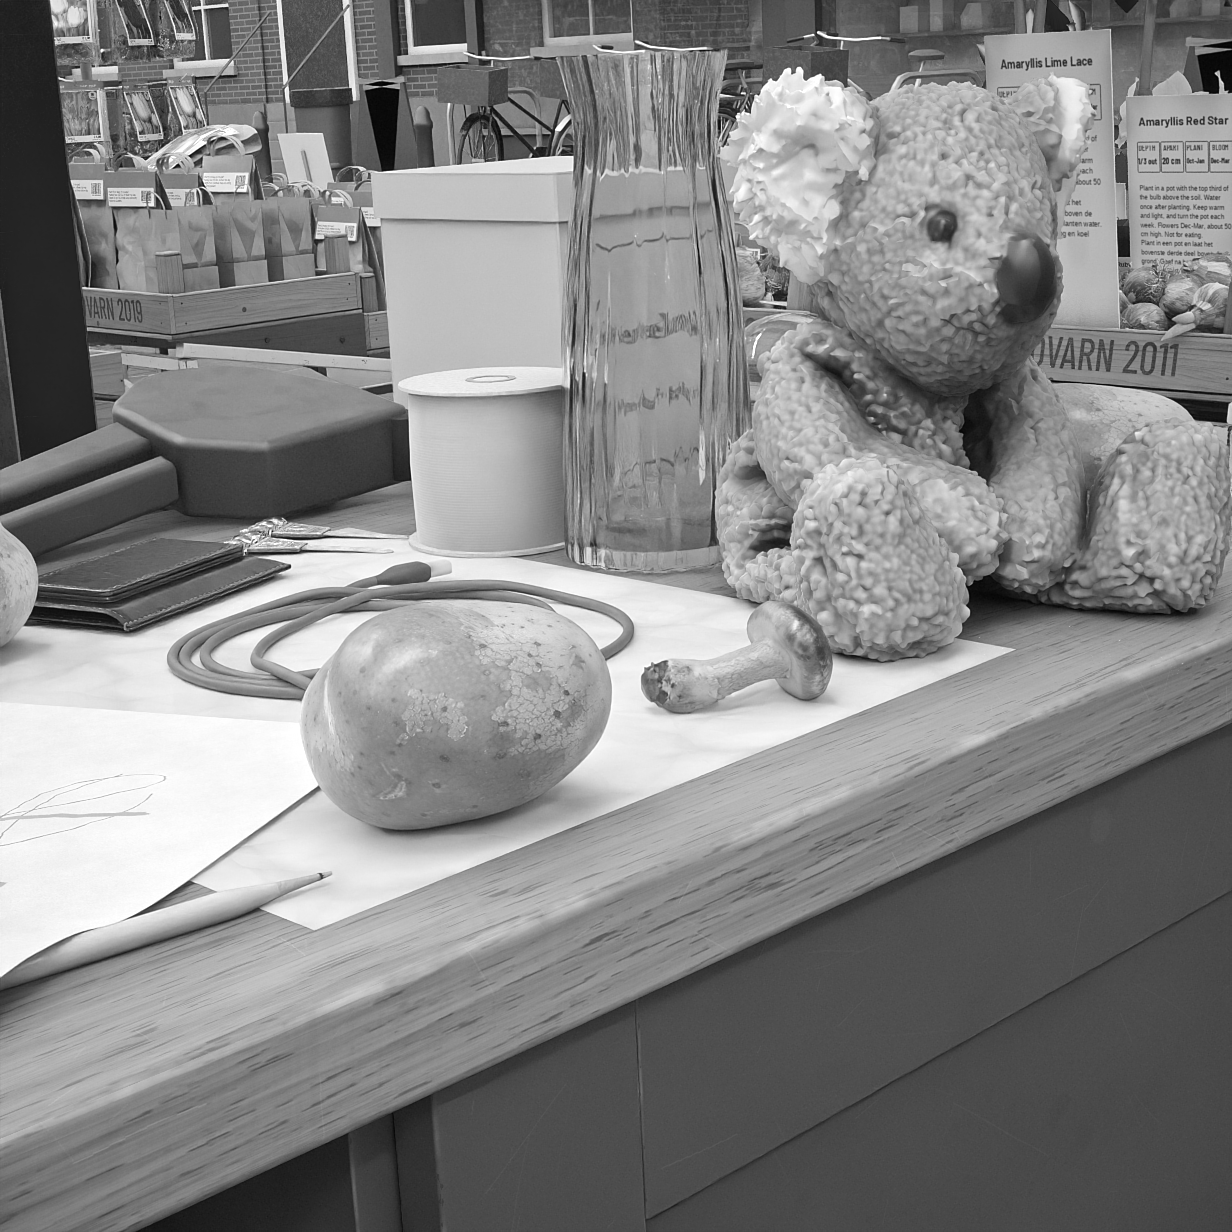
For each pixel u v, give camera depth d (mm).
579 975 520
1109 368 3080
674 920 541
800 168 724
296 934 503
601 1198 560
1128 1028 757
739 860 556
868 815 592
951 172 711
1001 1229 717
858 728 636
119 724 672
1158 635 720
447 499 883
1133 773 717
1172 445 733
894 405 752
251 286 4501
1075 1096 738
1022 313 709
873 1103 654
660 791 588
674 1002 569
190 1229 595
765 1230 626
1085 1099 743
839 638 695
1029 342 728
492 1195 531
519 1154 536
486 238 988
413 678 529
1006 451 762
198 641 759
